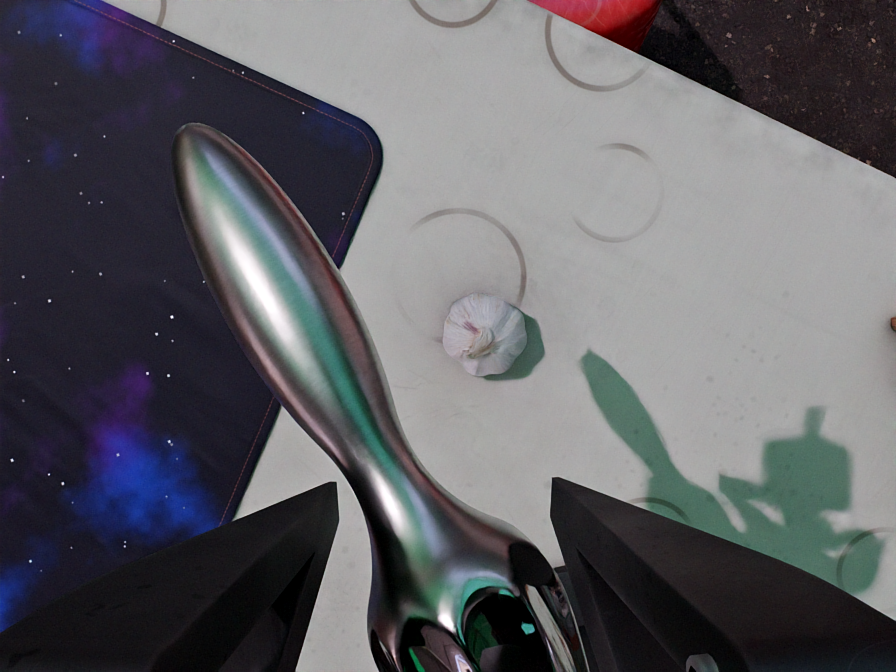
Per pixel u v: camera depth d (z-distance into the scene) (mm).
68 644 70
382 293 426
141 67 408
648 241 421
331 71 410
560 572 437
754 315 426
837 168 416
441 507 132
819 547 444
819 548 444
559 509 135
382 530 131
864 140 1132
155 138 413
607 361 430
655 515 112
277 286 131
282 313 130
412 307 427
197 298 424
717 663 72
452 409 434
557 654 122
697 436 436
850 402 433
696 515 442
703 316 427
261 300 131
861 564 445
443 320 428
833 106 1126
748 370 430
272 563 102
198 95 410
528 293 425
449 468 439
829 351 429
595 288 425
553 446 437
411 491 132
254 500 442
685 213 419
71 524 442
